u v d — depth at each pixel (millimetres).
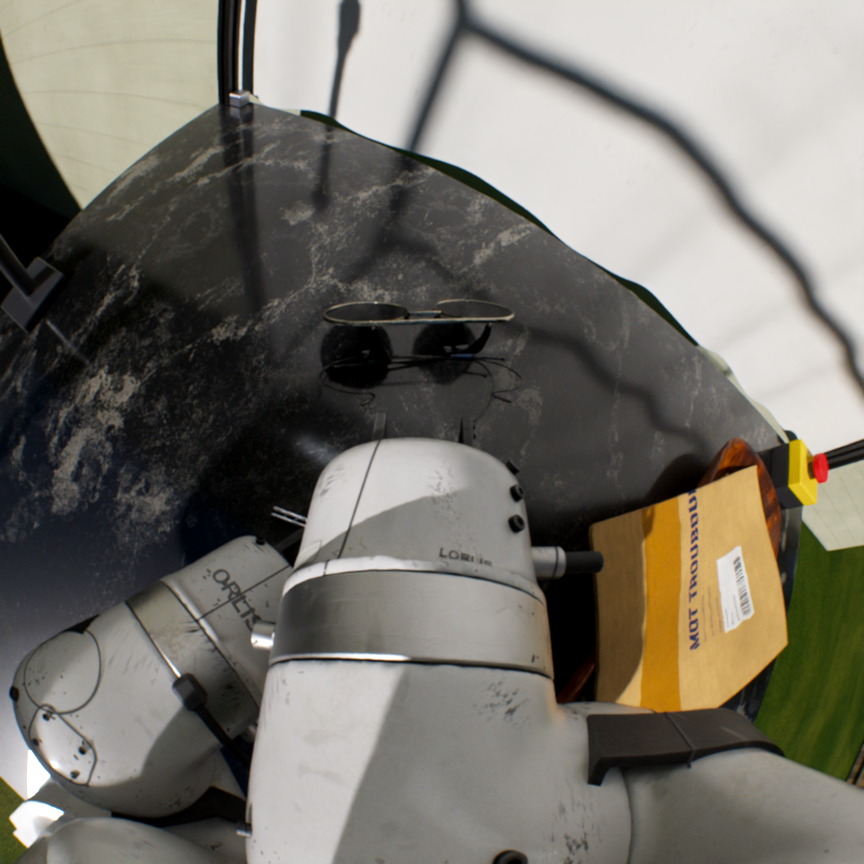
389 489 114
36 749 51
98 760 65
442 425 293
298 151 330
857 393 304
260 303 279
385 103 313
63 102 434
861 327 237
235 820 97
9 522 177
